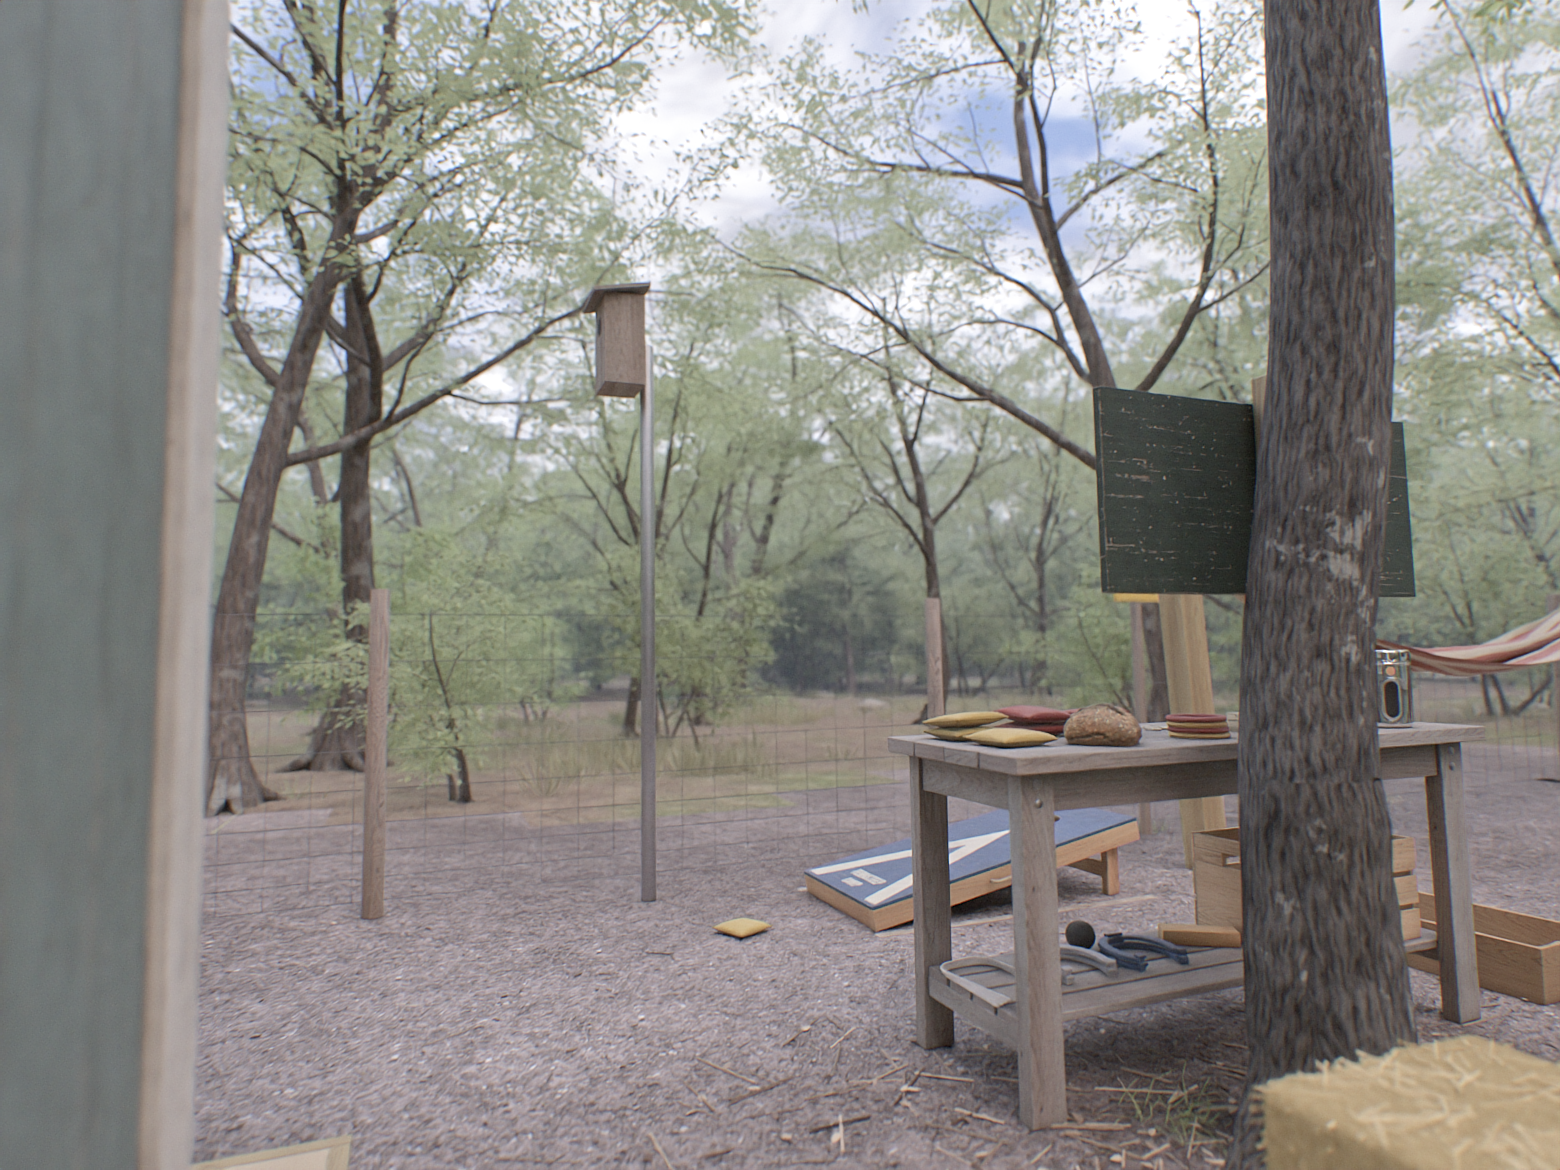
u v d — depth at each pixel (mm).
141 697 920
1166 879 3894
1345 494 1784
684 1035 2361
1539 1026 2331
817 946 3069
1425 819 5154
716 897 3719
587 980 2778
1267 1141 1272
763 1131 1876
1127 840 3650
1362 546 1784
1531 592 12134
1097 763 1941
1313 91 1883
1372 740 1784
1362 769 1755
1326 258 1832
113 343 819
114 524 830
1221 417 2146
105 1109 832
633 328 3756
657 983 2743
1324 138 1861
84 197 743
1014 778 1932
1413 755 2384
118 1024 865
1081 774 1987
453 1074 2159
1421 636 24405
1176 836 4793
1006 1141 1814
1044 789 1933
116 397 830
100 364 787
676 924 3349
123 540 856
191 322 1020
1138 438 2046
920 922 2280
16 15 615
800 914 3453
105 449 803
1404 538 2350
